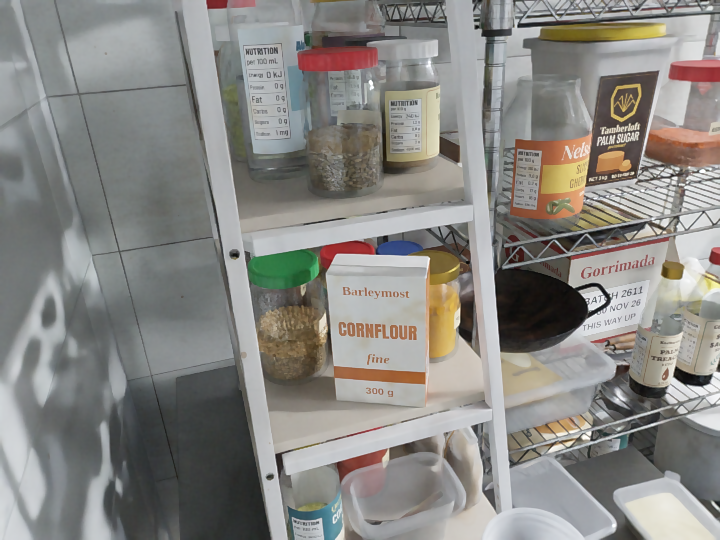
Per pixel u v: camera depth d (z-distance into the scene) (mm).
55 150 943
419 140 506
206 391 1169
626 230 1068
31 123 829
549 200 753
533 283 1108
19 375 601
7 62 761
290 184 511
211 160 391
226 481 943
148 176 1052
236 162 595
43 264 760
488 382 564
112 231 1072
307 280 569
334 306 534
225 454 1000
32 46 913
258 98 478
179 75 998
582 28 895
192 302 1181
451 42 420
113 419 1012
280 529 555
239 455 996
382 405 575
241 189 504
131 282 1123
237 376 1154
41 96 912
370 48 446
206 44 361
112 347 1119
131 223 1077
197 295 1178
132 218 1074
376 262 535
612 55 816
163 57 979
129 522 992
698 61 1026
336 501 620
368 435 553
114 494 925
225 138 388
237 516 876
